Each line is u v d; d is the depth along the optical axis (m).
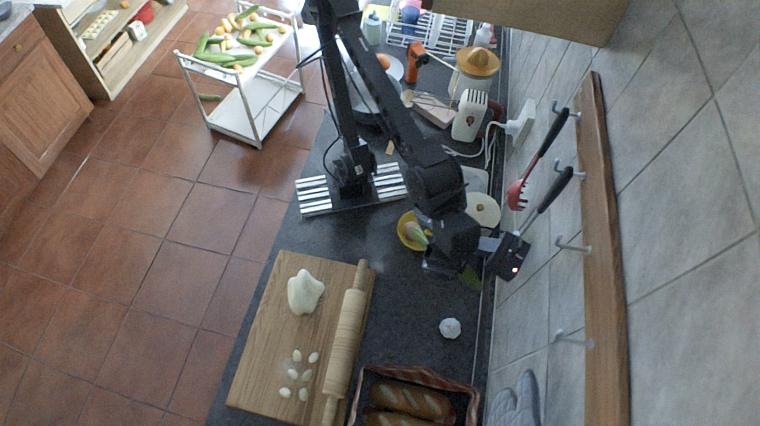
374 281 1.023
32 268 1.896
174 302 1.856
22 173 1.932
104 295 1.851
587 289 0.488
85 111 2.290
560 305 0.594
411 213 1.110
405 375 0.880
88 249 1.971
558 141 0.761
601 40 0.605
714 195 0.317
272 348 0.924
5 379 1.596
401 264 1.070
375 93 0.667
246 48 2.081
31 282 1.856
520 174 0.988
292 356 0.917
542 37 1.034
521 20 0.613
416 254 1.087
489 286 0.975
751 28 0.290
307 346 0.930
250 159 2.313
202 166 2.274
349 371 0.868
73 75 2.335
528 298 0.741
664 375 0.330
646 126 0.453
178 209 2.120
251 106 2.503
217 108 2.416
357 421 0.867
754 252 0.260
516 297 0.812
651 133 0.440
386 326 0.982
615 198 0.494
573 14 0.582
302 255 1.050
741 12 0.304
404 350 0.953
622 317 0.411
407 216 1.111
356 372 0.923
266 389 0.876
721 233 0.300
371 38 1.518
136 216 2.086
